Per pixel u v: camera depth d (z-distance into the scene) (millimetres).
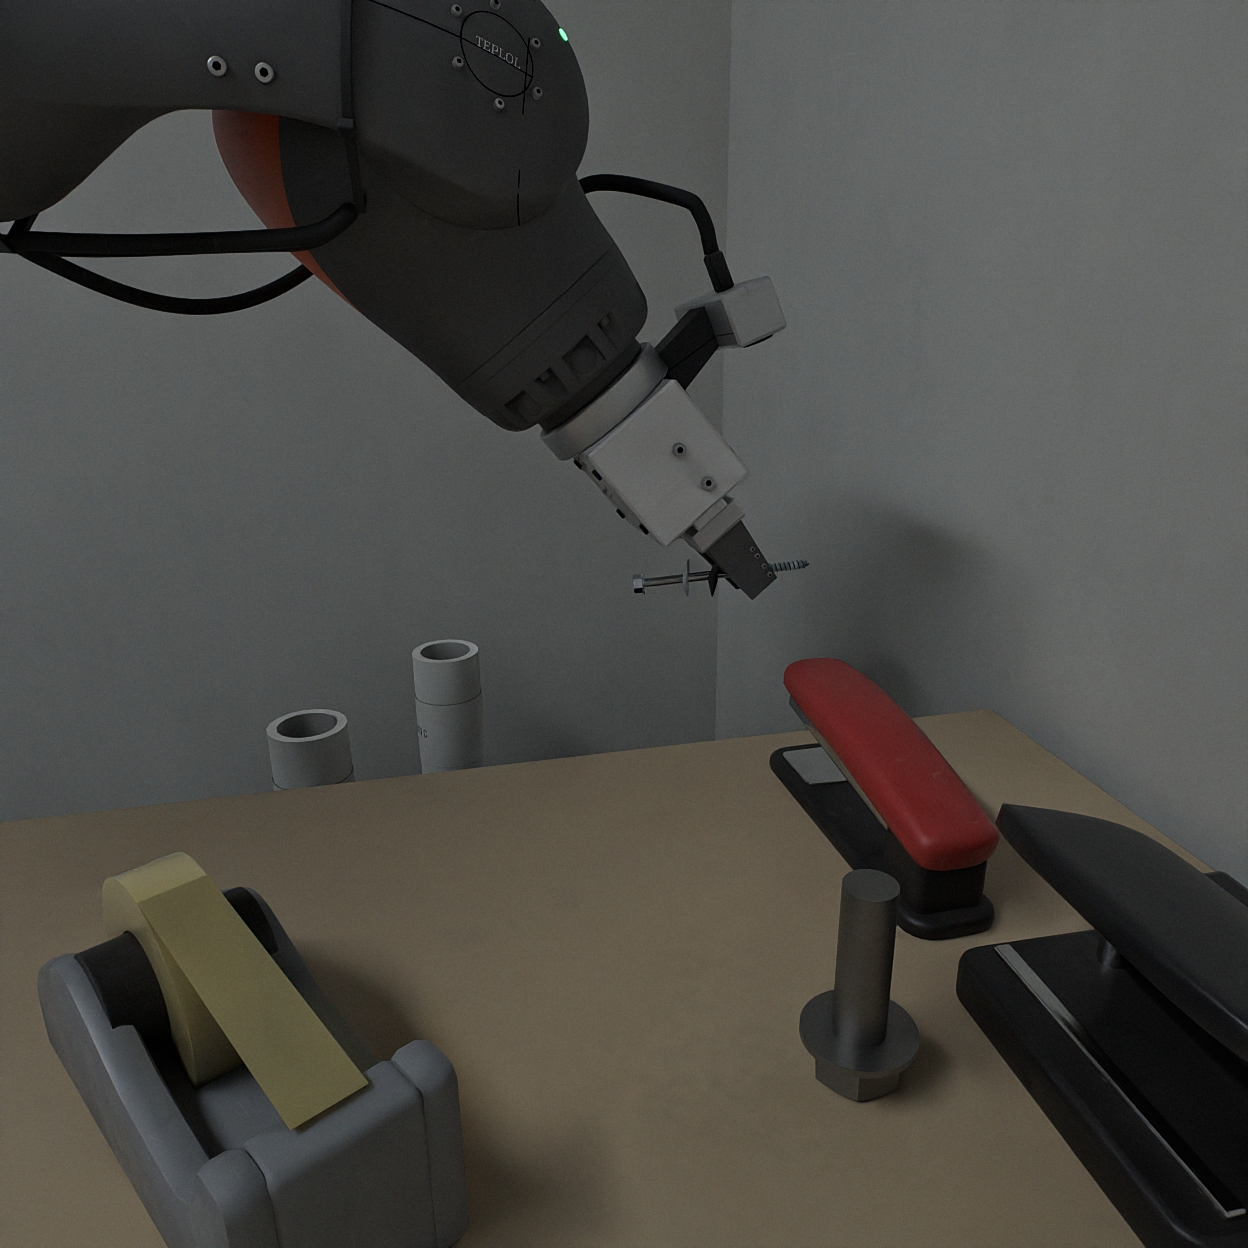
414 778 485
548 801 463
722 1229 257
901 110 618
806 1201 265
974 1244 253
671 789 473
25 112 339
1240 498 395
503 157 383
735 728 1043
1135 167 434
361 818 450
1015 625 548
